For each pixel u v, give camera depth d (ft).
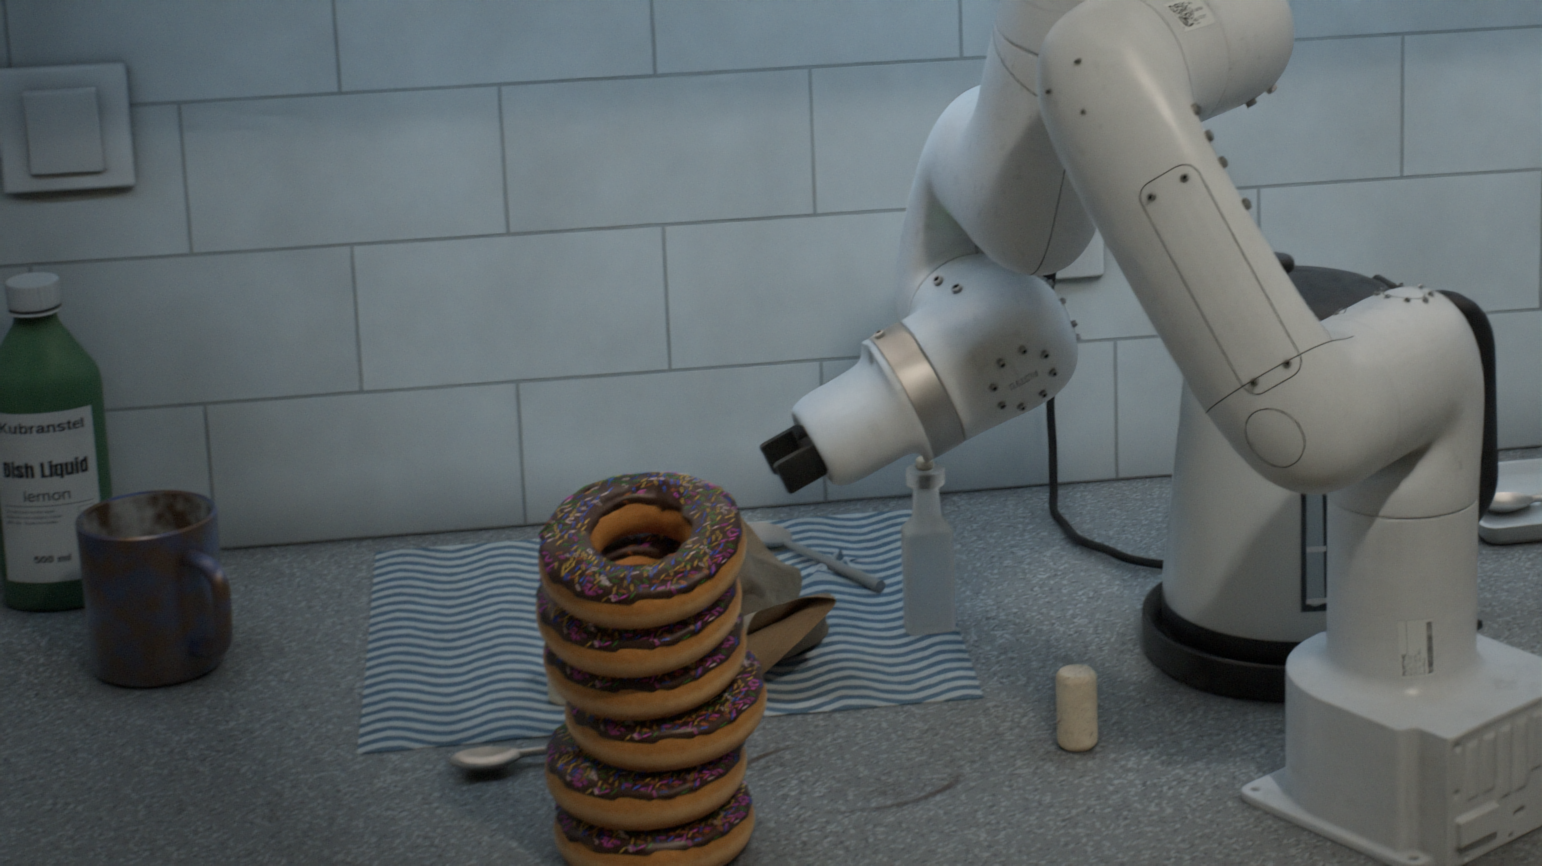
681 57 7.088
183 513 6.621
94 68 6.848
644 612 5.390
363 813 5.921
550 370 7.201
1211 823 5.829
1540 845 5.727
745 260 7.219
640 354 7.228
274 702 6.392
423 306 7.118
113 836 5.849
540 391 7.208
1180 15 5.540
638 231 7.162
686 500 5.563
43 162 6.860
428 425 7.182
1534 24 7.410
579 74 7.058
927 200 6.211
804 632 6.346
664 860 5.589
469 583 6.954
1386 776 5.644
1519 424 7.635
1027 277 6.184
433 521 7.235
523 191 7.097
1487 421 6.609
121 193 6.948
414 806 5.945
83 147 6.866
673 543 5.650
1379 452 5.427
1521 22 7.404
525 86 7.044
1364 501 5.672
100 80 6.856
